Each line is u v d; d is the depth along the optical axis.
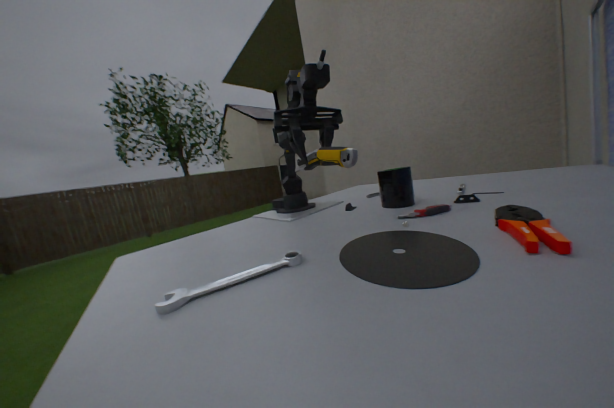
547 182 0.646
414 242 0.377
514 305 0.195
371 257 0.349
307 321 0.226
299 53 6.074
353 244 0.422
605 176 0.588
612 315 0.165
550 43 1.663
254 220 0.930
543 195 0.520
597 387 0.121
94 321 0.303
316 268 0.350
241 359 0.191
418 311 0.211
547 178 0.701
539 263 0.251
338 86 3.344
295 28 5.013
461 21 2.050
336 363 0.170
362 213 0.688
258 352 0.196
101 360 0.220
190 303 0.308
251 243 0.571
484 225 0.400
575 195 0.474
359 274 0.301
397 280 0.269
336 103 3.447
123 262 0.609
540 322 0.172
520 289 0.214
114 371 0.201
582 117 1.298
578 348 0.145
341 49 3.158
